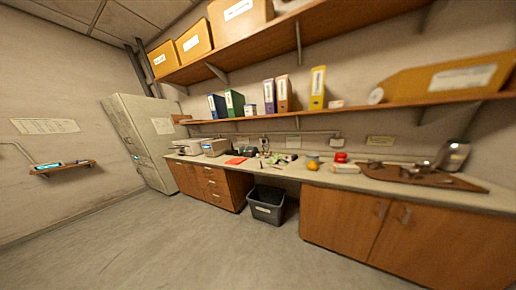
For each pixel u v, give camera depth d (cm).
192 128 152.7
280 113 77.2
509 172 48.9
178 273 75.2
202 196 134.1
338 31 67.0
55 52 110.9
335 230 70.3
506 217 38.3
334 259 77.8
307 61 81.9
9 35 93.8
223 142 126.3
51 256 90.5
